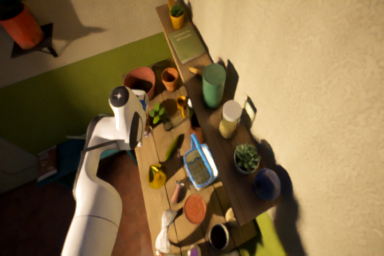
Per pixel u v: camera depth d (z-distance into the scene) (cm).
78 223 38.4
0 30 91.1
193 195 87.1
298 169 47.2
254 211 55.4
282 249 69.0
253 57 53.1
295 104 42.0
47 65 112.0
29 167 178.0
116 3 103.5
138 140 61.3
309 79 36.4
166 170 102.6
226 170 61.5
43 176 146.6
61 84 124.5
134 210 175.7
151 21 119.0
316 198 43.7
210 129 68.8
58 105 135.2
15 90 114.8
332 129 34.4
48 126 145.1
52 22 97.5
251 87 58.8
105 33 112.6
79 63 119.3
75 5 96.3
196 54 84.7
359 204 33.2
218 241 86.0
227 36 65.2
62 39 105.2
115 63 129.9
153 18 118.2
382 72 24.7
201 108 73.4
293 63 39.2
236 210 55.8
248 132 70.0
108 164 198.1
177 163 104.5
